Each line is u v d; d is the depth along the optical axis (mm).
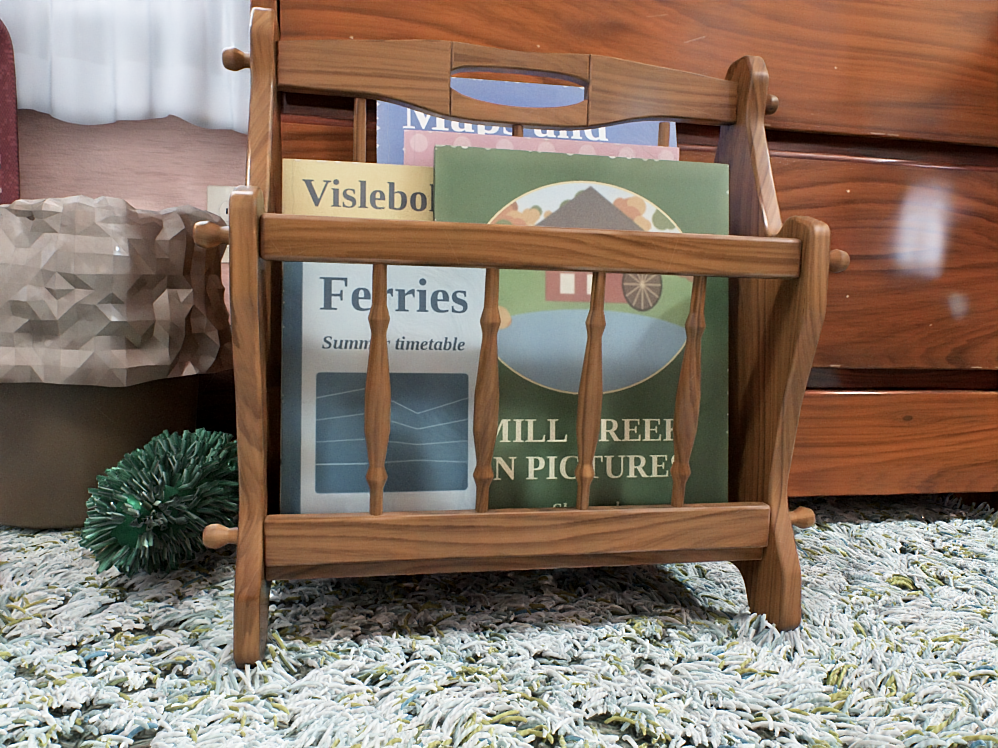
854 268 774
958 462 826
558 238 469
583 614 571
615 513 515
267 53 505
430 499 510
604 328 489
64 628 525
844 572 678
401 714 428
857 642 536
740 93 586
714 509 529
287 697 452
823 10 738
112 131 1062
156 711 436
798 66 739
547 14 687
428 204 530
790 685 470
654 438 547
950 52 769
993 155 823
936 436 817
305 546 476
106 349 705
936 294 796
